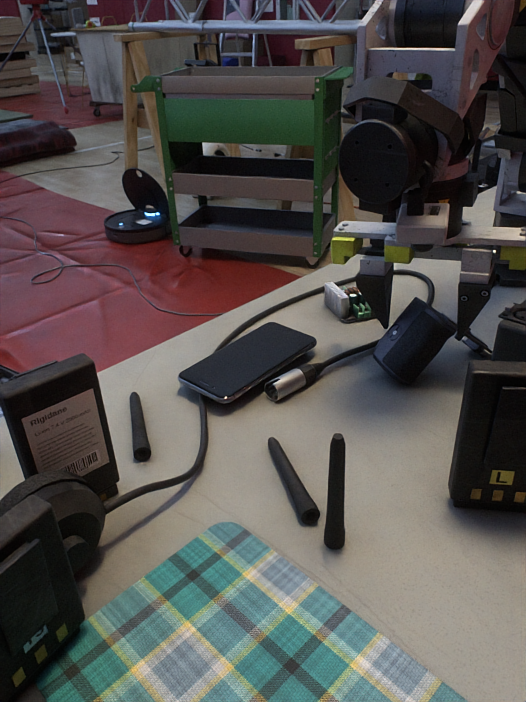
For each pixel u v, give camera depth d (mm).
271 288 2478
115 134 5422
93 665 329
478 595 359
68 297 2476
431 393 538
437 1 400
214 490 442
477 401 366
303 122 2290
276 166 2758
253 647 334
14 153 4469
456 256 496
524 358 409
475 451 386
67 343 2142
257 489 442
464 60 383
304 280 759
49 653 321
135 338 2155
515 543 391
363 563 382
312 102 2243
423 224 430
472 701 307
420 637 337
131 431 507
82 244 3009
